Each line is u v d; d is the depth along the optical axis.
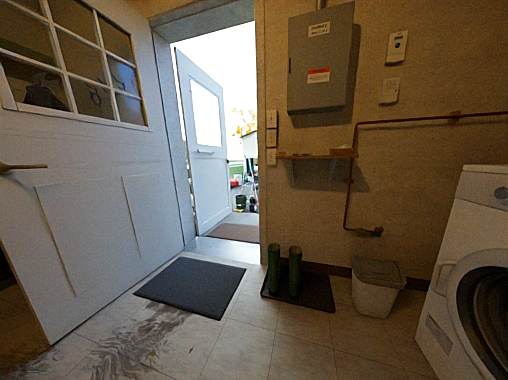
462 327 0.531
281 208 1.246
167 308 1.004
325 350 0.772
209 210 2.115
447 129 0.865
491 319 0.517
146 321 0.926
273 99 1.074
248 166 3.268
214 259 1.488
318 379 0.671
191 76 1.658
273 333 0.851
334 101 0.878
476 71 0.784
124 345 0.808
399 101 0.893
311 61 0.863
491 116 0.807
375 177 1.015
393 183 0.995
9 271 1.230
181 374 0.695
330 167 1.071
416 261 1.065
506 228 0.460
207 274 1.288
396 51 0.826
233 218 2.506
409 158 0.942
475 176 0.545
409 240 1.047
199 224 1.902
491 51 0.755
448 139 0.873
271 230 1.318
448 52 0.795
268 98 1.081
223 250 1.616
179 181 1.606
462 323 0.533
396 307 0.984
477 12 0.739
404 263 1.089
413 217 1.009
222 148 2.351
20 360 0.755
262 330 0.866
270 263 1.015
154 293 1.114
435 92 0.843
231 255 1.530
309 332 0.852
